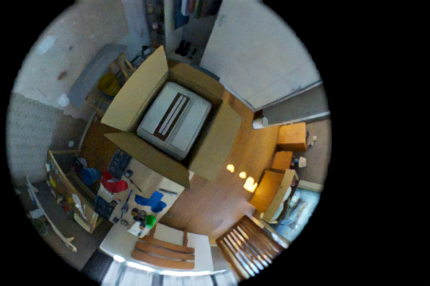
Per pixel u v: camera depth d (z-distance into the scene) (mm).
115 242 597
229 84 1290
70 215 497
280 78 519
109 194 623
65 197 597
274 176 994
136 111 514
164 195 625
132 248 622
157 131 577
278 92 692
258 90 956
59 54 311
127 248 591
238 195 1312
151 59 371
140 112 564
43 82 313
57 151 815
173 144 527
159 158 442
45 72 276
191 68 615
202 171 515
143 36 1168
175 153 586
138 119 594
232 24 397
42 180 530
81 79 706
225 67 1039
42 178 536
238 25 367
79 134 1251
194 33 1110
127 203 616
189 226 1279
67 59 448
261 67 630
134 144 428
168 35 998
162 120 581
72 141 1134
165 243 837
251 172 1340
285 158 986
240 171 1347
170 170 384
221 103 533
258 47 443
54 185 581
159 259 552
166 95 578
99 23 417
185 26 1022
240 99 1420
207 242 1037
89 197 1169
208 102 624
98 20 368
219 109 528
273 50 322
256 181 1322
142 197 610
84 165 1263
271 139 1378
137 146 428
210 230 1259
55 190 600
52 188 556
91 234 568
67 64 491
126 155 643
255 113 1417
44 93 389
